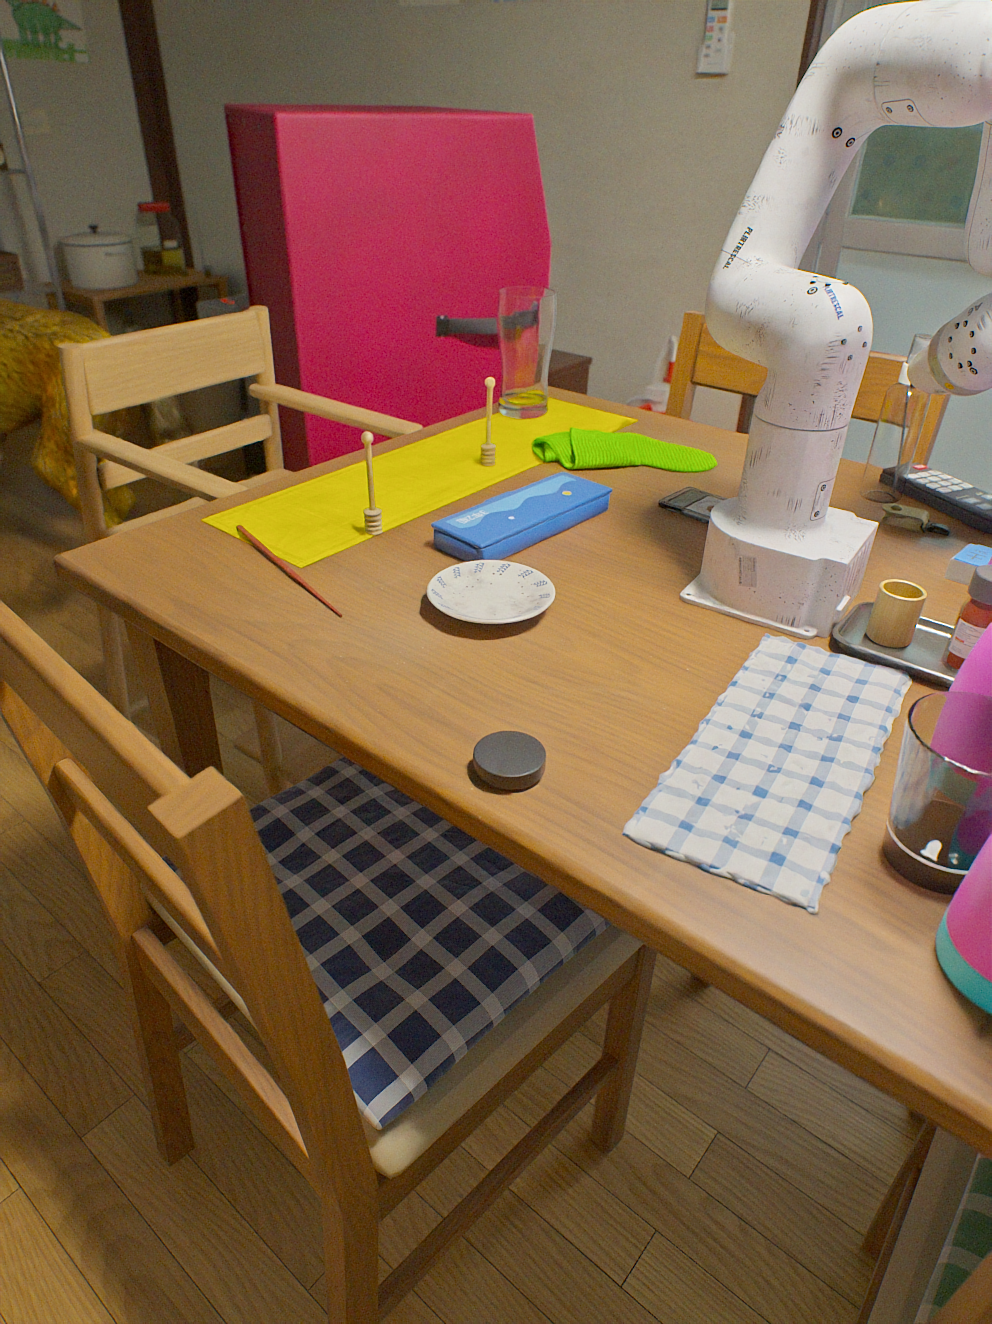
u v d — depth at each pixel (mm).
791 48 1971
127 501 2337
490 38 2428
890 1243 830
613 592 847
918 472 1071
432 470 1105
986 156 706
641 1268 982
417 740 650
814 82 712
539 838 567
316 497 1027
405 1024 712
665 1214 1029
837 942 501
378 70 2710
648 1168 1073
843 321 676
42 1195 1036
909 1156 895
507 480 1084
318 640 765
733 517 807
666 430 1253
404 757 634
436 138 1515
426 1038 704
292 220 1500
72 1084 1151
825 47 708
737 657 753
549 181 2492
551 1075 1172
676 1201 1042
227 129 1923
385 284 1611
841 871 547
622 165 2335
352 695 697
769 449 746
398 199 1544
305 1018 512
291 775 1277
